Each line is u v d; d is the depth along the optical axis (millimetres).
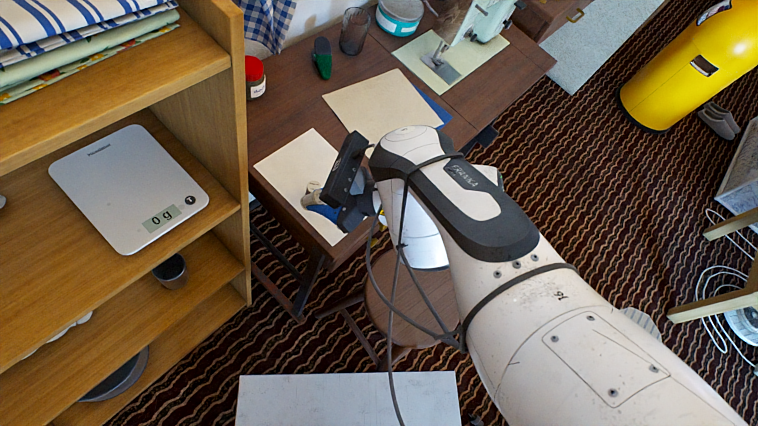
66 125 369
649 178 2312
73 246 658
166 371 1290
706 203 2342
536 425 235
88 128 383
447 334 310
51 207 676
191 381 1301
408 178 399
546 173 2120
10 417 821
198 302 1007
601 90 2570
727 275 2127
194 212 717
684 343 1862
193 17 462
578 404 217
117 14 379
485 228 308
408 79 1072
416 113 1019
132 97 399
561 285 280
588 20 2170
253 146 862
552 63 1268
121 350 920
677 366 221
